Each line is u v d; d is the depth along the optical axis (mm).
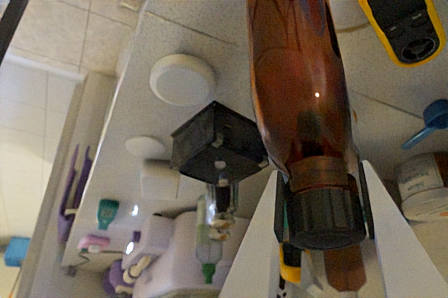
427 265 107
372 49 334
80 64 1590
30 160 2390
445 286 101
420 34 293
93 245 863
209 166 432
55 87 1730
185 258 633
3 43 698
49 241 1233
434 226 585
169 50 338
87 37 1453
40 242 1260
